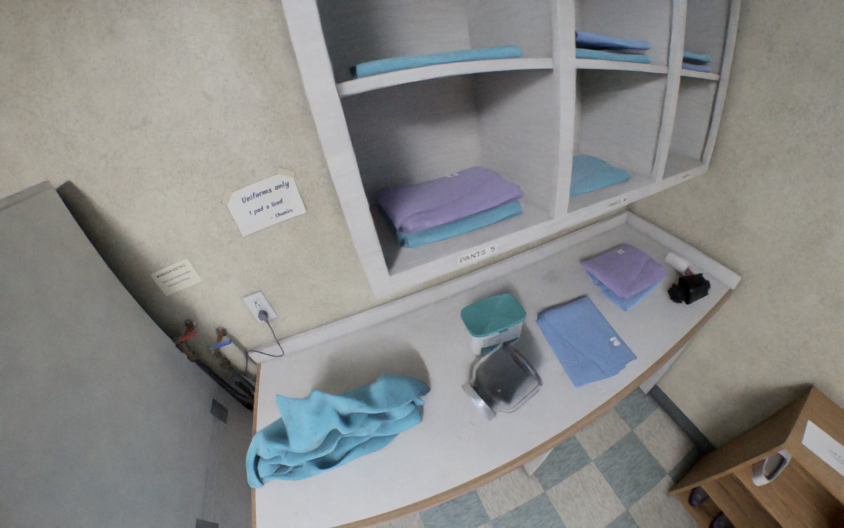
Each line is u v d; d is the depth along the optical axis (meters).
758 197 0.560
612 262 0.901
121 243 0.522
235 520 0.555
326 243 0.756
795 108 0.370
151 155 0.464
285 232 0.696
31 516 0.143
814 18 0.240
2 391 0.176
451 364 0.776
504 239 0.522
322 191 0.675
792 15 0.279
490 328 0.726
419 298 0.958
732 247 0.697
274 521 0.460
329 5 0.442
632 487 0.914
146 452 0.411
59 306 0.324
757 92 0.452
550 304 0.883
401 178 0.723
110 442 0.335
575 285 0.927
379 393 0.580
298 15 0.234
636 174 0.666
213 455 0.626
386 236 0.591
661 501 0.810
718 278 0.761
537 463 0.960
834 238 0.358
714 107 0.576
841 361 0.354
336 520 0.466
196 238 0.608
